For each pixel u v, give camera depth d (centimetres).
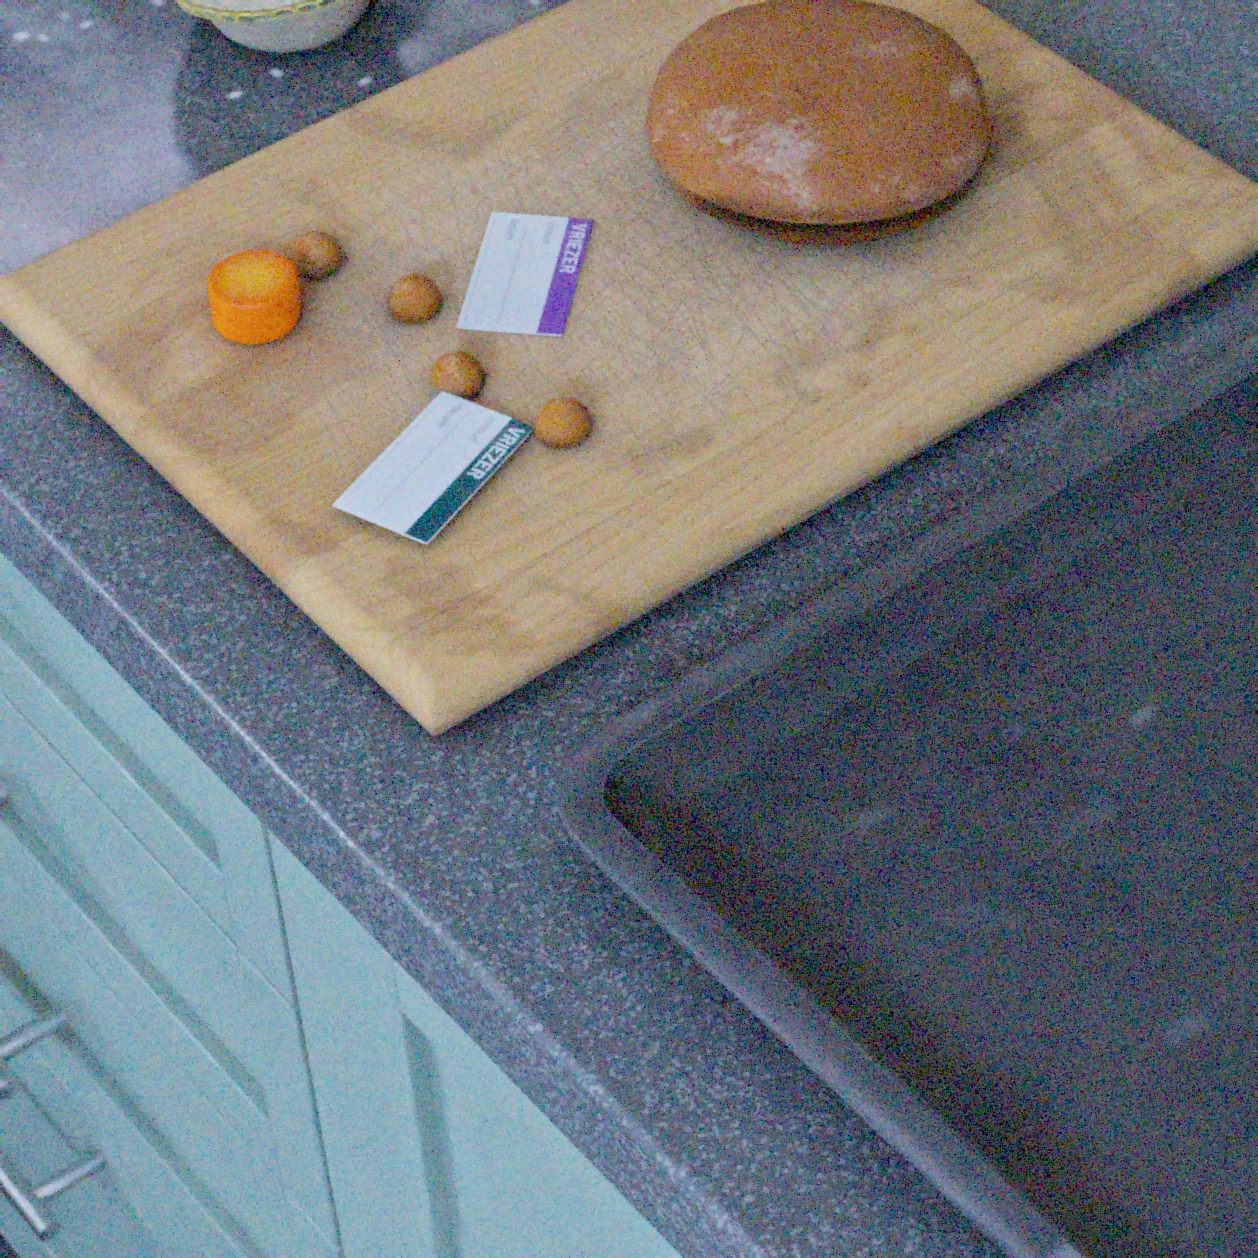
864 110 111.5
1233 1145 88.6
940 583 101.7
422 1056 109.9
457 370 107.5
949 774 98.1
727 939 91.6
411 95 119.5
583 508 104.3
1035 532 103.4
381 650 100.6
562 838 97.3
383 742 100.2
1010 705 99.9
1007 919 94.2
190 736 104.7
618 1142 91.2
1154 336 111.6
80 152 120.9
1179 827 96.3
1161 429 105.3
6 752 134.8
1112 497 104.8
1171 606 102.5
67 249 114.2
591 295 111.4
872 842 96.4
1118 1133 89.0
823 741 99.2
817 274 111.7
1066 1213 87.3
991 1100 89.9
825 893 95.1
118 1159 149.4
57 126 122.0
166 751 117.3
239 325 109.7
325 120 118.8
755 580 104.4
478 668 99.8
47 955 142.0
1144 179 114.6
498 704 101.1
